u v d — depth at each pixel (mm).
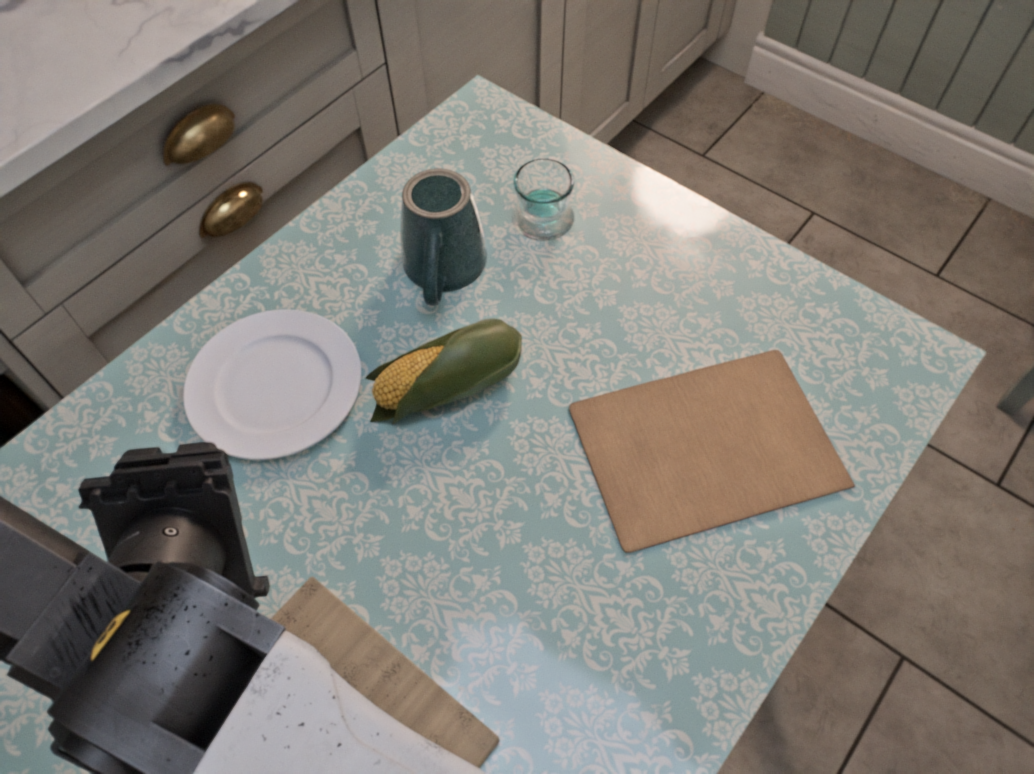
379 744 319
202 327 810
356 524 702
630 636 652
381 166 922
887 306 817
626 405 755
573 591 671
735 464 723
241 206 1054
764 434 738
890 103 1968
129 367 786
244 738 309
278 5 917
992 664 1412
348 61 1097
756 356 782
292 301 825
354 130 1181
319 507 710
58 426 753
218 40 880
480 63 1350
